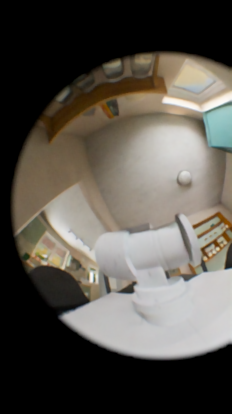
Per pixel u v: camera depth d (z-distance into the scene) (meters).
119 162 0.804
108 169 0.793
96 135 0.414
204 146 0.947
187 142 0.872
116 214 1.211
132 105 0.229
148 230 0.071
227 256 0.103
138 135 0.666
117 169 0.847
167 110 0.423
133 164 0.889
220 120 0.277
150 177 1.067
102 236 0.064
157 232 0.066
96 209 0.746
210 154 1.059
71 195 0.647
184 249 0.051
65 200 0.594
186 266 0.906
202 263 0.147
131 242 0.059
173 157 0.982
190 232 0.052
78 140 0.239
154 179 1.101
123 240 0.055
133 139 0.682
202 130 0.745
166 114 0.522
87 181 0.591
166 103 0.277
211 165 1.204
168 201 1.387
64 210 0.643
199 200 1.617
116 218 1.254
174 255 0.051
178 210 1.581
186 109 0.369
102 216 0.858
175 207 1.512
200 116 0.473
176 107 0.349
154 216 1.483
